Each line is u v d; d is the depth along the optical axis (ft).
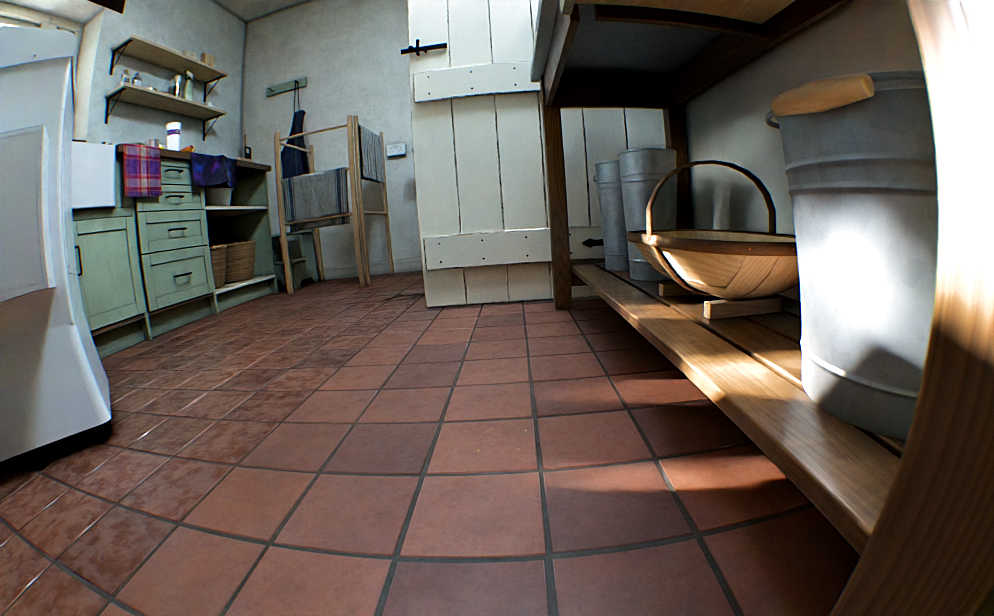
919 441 0.283
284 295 8.177
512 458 1.856
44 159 1.217
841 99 0.642
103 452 1.674
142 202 4.516
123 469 1.549
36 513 0.941
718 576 1.025
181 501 1.397
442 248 5.193
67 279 1.608
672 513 1.359
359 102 9.475
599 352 3.254
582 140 4.930
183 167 5.414
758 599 0.888
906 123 0.563
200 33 6.857
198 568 1.032
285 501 1.512
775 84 2.520
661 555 1.162
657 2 1.960
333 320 5.183
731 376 1.326
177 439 1.968
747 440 1.754
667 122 4.403
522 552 1.254
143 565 0.954
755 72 2.744
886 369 0.762
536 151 4.973
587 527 1.352
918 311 0.662
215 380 3.032
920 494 0.268
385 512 1.483
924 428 0.278
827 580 0.860
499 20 4.564
